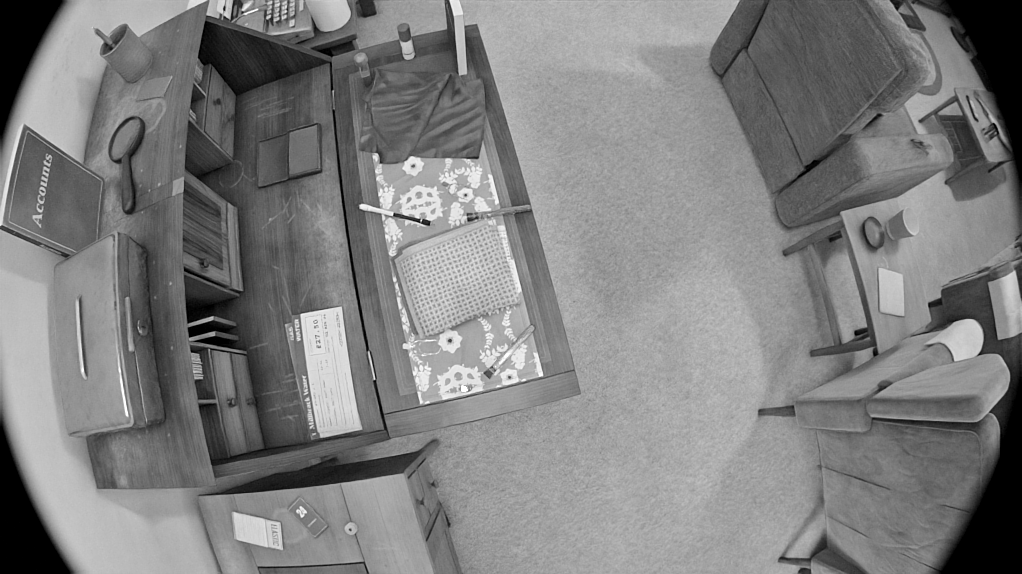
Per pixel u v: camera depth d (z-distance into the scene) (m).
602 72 1.775
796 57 1.182
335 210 0.830
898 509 0.772
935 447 0.656
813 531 1.397
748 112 1.618
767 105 1.481
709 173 1.694
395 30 1.802
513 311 0.800
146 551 0.498
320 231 0.821
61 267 0.419
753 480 1.450
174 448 0.459
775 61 1.320
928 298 1.622
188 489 0.700
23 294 0.383
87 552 0.361
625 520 1.420
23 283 0.386
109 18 0.584
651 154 1.700
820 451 1.266
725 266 1.616
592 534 1.409
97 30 0.454
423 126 0.853
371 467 0.922
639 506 1.431
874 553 0.859
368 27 1.806
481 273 0.780
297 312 0.789
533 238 0.830
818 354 1.493
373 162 0.852
